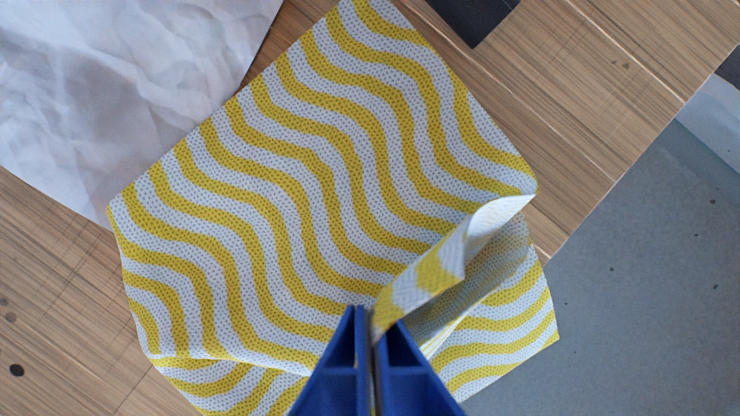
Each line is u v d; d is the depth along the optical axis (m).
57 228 0.251
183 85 0.239
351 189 0.239
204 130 0.239
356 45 0.236
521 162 0.231
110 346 0.259
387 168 0.237
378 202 0.239
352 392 0.112
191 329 0.235
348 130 0.235
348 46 0.236
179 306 0.238
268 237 0.242
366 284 0.248
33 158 0.239
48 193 0.243
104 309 0.256
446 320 0.232
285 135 0.237
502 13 0.211
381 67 0.233
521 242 0.222
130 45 0.236
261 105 0.239
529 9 0.237
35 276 0.254
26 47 0.237
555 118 0.244
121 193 0.234
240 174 0.239
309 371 0.244
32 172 0.241
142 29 0.232
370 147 0.236
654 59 0.240
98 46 0.237
